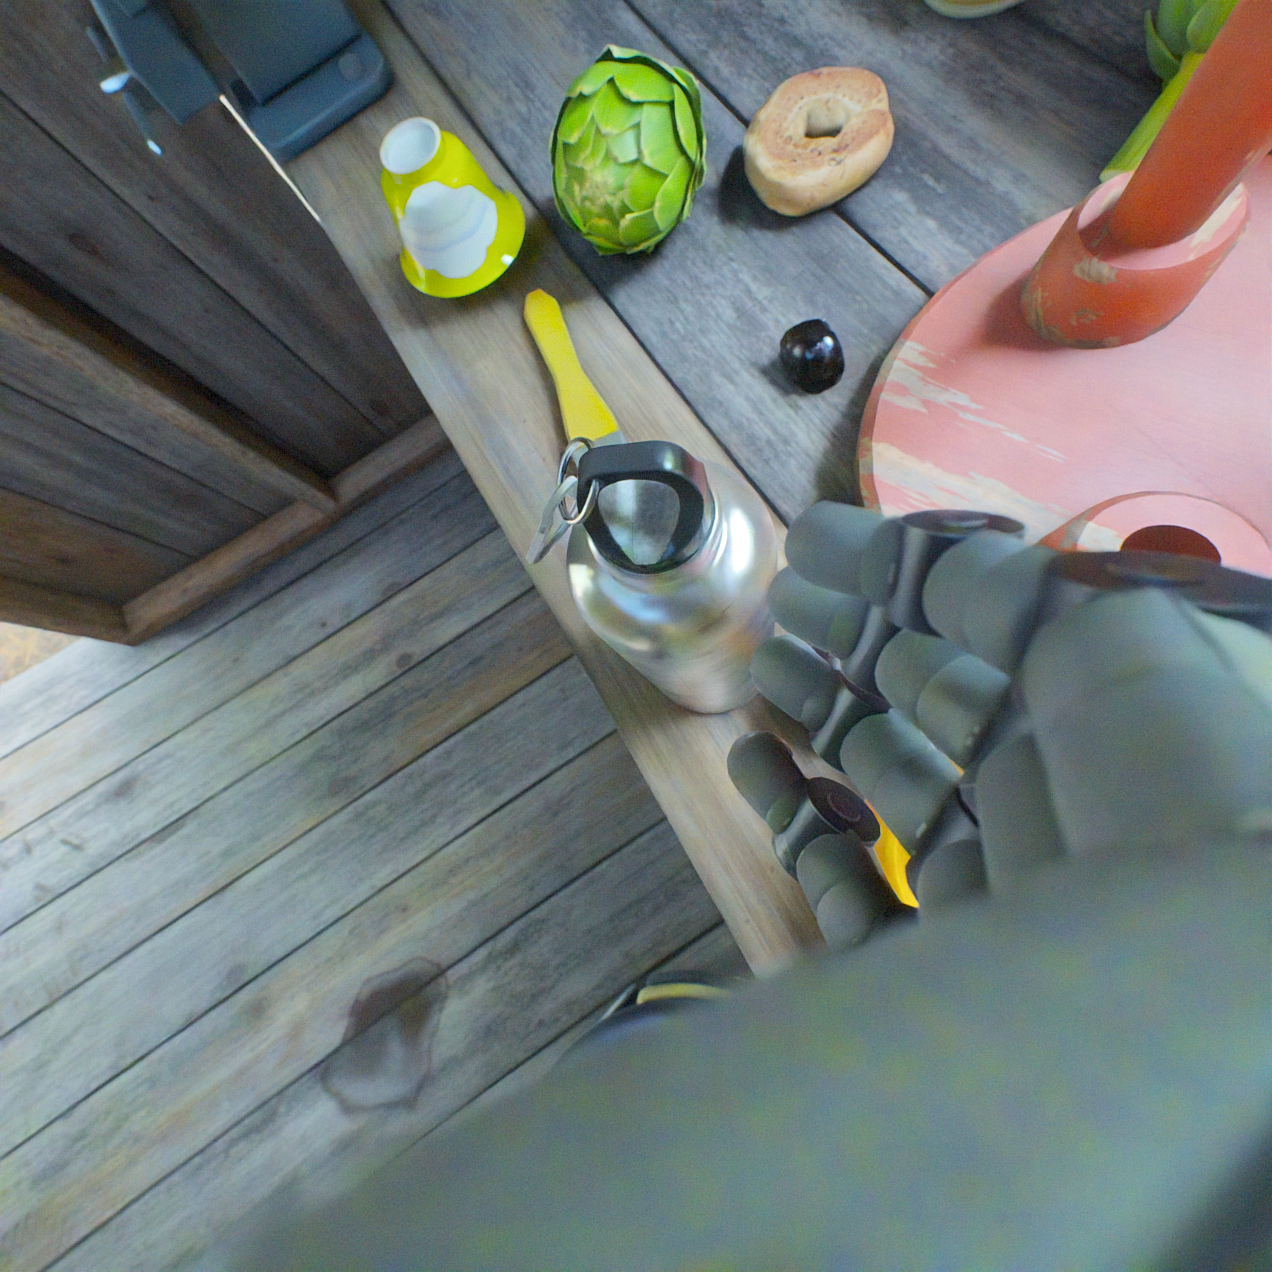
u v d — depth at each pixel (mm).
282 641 1486
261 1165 1158
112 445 1240
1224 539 244
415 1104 1125
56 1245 1202
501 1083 1102
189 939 1312
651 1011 853
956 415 323
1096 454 302
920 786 90
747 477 382
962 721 76
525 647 1337
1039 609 55
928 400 329
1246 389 297
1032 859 53
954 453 317
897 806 92
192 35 532
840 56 456
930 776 91
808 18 473
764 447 381
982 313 337
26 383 1098
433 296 484
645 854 1152
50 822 1470
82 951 1357
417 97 552
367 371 1365
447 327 472
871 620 93
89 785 1479
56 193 937
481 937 1177
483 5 565
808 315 402
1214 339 307
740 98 468
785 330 403
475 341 462
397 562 1482
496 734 1291
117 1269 1168
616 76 362
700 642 183
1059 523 296
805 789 111
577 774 1226
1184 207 267
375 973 1204
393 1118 1127
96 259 1009
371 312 1267
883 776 96
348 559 1517
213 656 1516
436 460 1550
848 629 95
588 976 1116
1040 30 422
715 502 168
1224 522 246
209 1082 1219
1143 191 271
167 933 1327
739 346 407
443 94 546
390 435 1536
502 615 1374
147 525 1415
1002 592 59
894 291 392
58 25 833
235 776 1403
